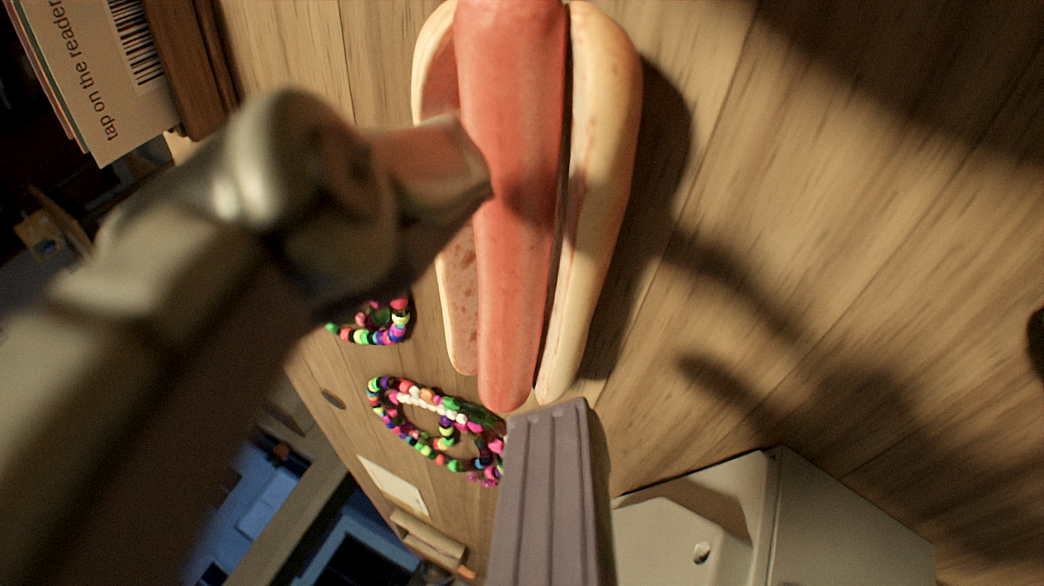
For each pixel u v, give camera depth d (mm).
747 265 110
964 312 86
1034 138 57
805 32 70
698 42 81
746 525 130
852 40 66
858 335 106
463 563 763
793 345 119
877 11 61
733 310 121
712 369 141
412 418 300
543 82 66
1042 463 96
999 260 74
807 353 119
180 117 141
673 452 185
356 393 322
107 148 120
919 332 96
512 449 68
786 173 90
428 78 74
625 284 134
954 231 77
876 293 96
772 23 72
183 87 133
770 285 110
